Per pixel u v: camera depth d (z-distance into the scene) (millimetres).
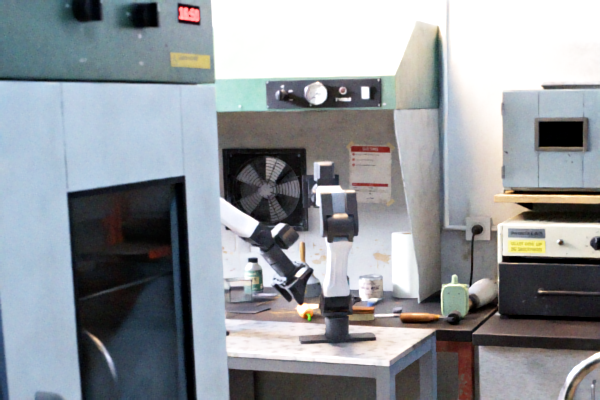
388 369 2750
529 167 3303
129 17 1730
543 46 3638
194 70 1951
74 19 1583
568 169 3274
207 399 2048
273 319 3362
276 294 3800
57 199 1561
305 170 3837
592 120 3231
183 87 1914
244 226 3133
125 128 1733
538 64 3652
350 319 3329
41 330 1535
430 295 3740
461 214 3810
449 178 3799
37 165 1512
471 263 3685
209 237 2034
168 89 1862
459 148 3771
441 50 3727
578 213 3595
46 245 1540
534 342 3084
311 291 3739
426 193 3645
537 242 3275
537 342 3082
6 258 1453
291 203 3955
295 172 3861
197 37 1956
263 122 3859
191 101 1945
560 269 3256
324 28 3512
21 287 1487
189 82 1938
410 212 3468
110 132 1691
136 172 1771
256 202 3935
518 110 3281
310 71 3342
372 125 3760
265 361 2850
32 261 1509
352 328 3144
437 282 3825
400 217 3792
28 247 1499
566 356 3109
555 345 3071
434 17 3713
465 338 3176
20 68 1465
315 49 3429
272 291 3870
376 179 3788
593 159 3250
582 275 3243
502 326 3215
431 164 3694
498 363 3164
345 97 3302
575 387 2521
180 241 1944
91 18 1588
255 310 3486
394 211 3794
